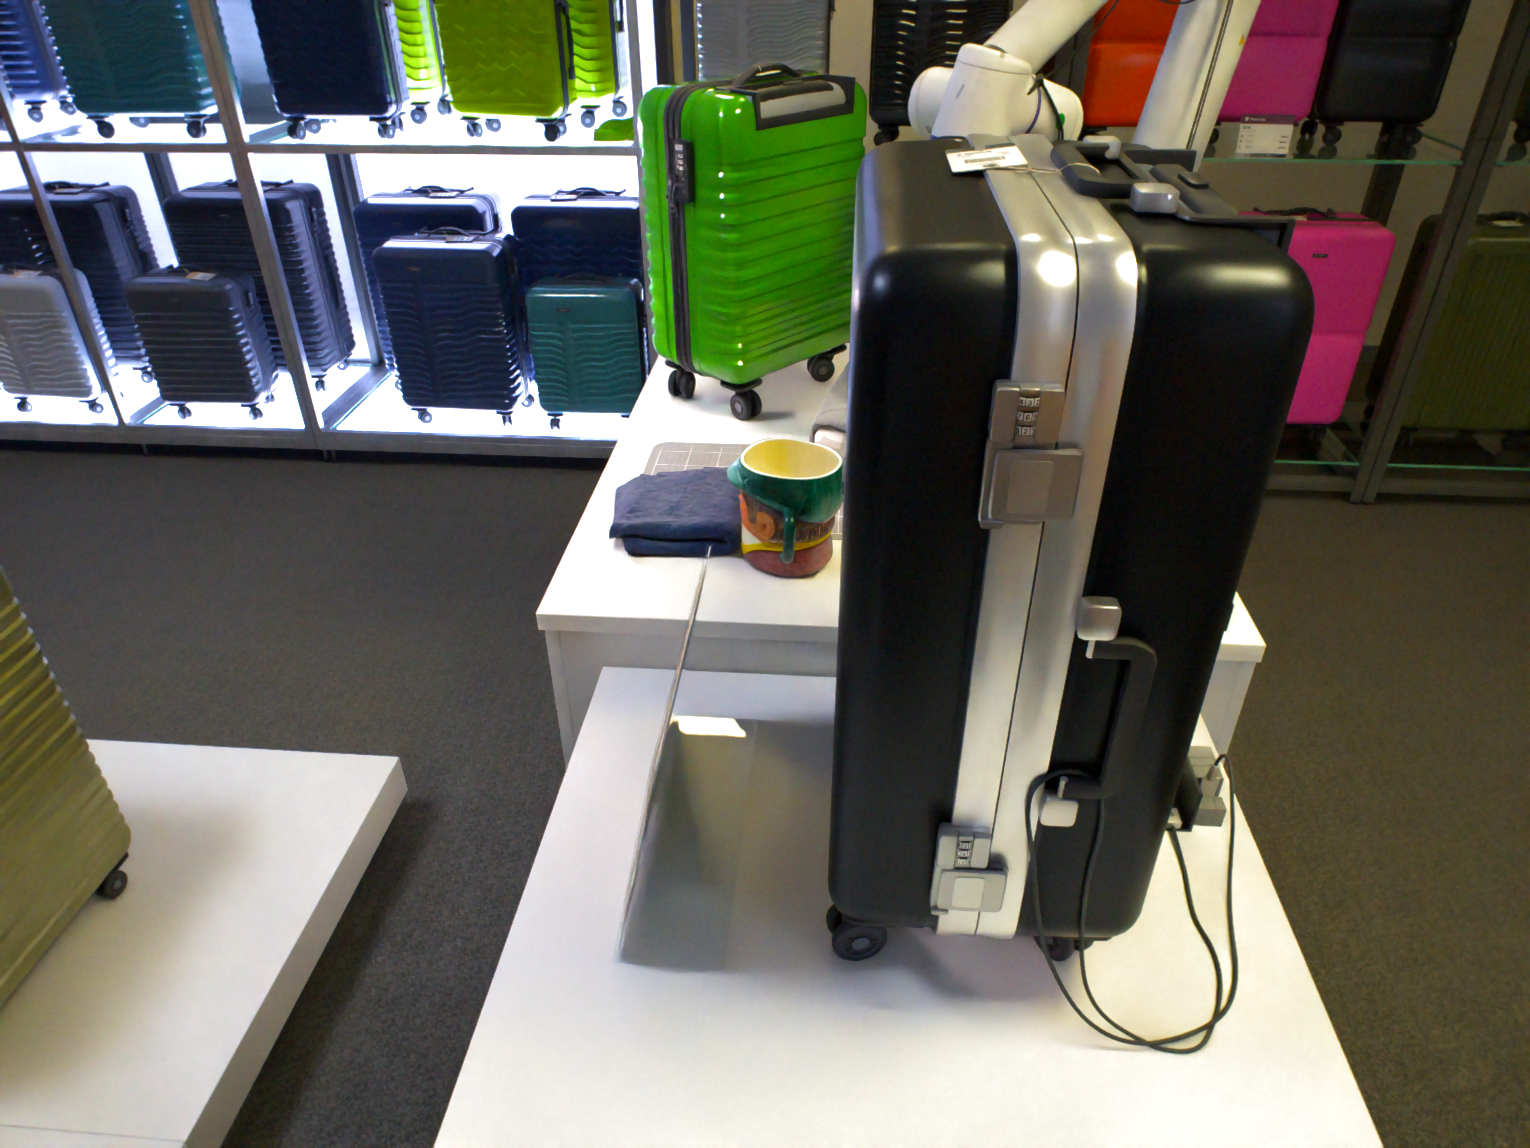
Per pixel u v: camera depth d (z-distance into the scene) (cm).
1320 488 351.7
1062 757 75.1
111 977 177.1
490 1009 91.4
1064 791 74.9
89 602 307.7
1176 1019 90.1
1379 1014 189.3
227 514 353.2
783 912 100.2
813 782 115.3
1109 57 293.7
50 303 359.5
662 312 176.8
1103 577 66.4
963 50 132.8
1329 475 372.6
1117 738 71.8
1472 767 244.2
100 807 182.4
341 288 406.4
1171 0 284.8
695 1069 86.5
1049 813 76.2
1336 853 222.0
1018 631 69.0
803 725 123.4
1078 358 58.4
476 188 389.3
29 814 166.9
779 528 131.6
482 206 366.5
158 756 224.3
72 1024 169.5
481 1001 192.9
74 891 177.5
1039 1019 90.2
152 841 203.4
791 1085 85.2
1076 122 144.1
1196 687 71.4
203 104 320.0
